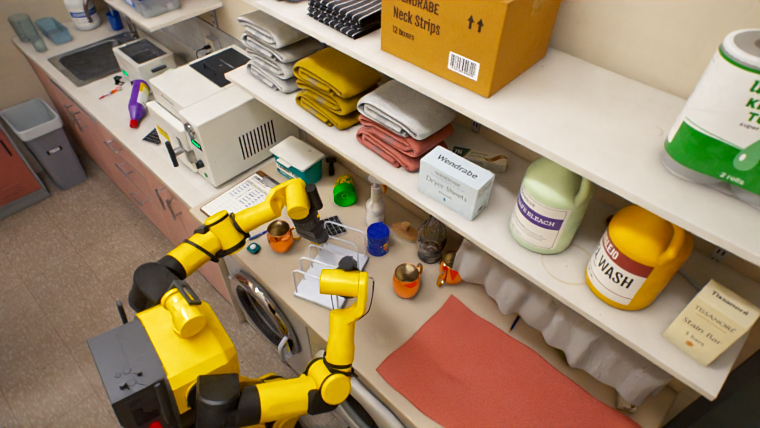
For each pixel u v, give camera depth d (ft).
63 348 8.317
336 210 6.448
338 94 4.607
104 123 7.778
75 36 9.712
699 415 4.798
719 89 2.426
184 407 3.925
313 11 4.107
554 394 4.757
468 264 4.417
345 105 4.685
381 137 4.460
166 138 6.935
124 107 8.078
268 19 5.014
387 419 5.360
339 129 4.912
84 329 8.563
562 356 5.012
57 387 7.857
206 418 3.585
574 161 2.895
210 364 3.909
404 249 6.003
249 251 5.926
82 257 9.648
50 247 9.819
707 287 3.035
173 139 6.722
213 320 4.273
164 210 7.586
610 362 3.819
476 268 4.374
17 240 9.942
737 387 4.315
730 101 2.409
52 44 9.485
